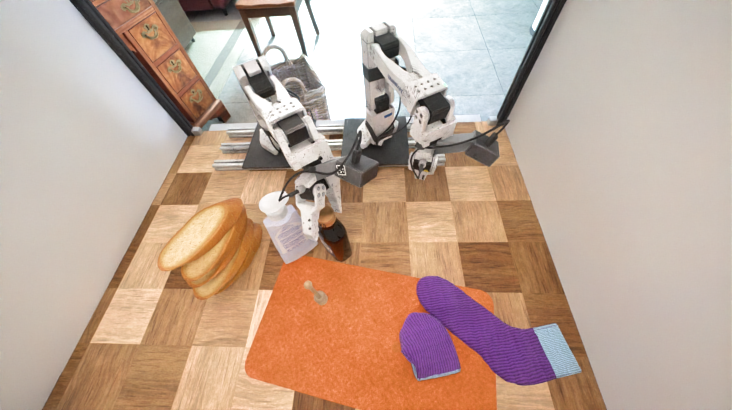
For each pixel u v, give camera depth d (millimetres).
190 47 2569
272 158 619
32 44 402
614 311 349
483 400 375
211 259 413
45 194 416
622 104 333
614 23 343
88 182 477
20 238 387
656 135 292
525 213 528
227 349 435
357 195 579
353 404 383
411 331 402
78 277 459
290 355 422
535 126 523
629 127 324
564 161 441
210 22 2828
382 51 386
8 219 374
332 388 395
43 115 414
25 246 392
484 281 464
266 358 422
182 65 1558
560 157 451
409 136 663
